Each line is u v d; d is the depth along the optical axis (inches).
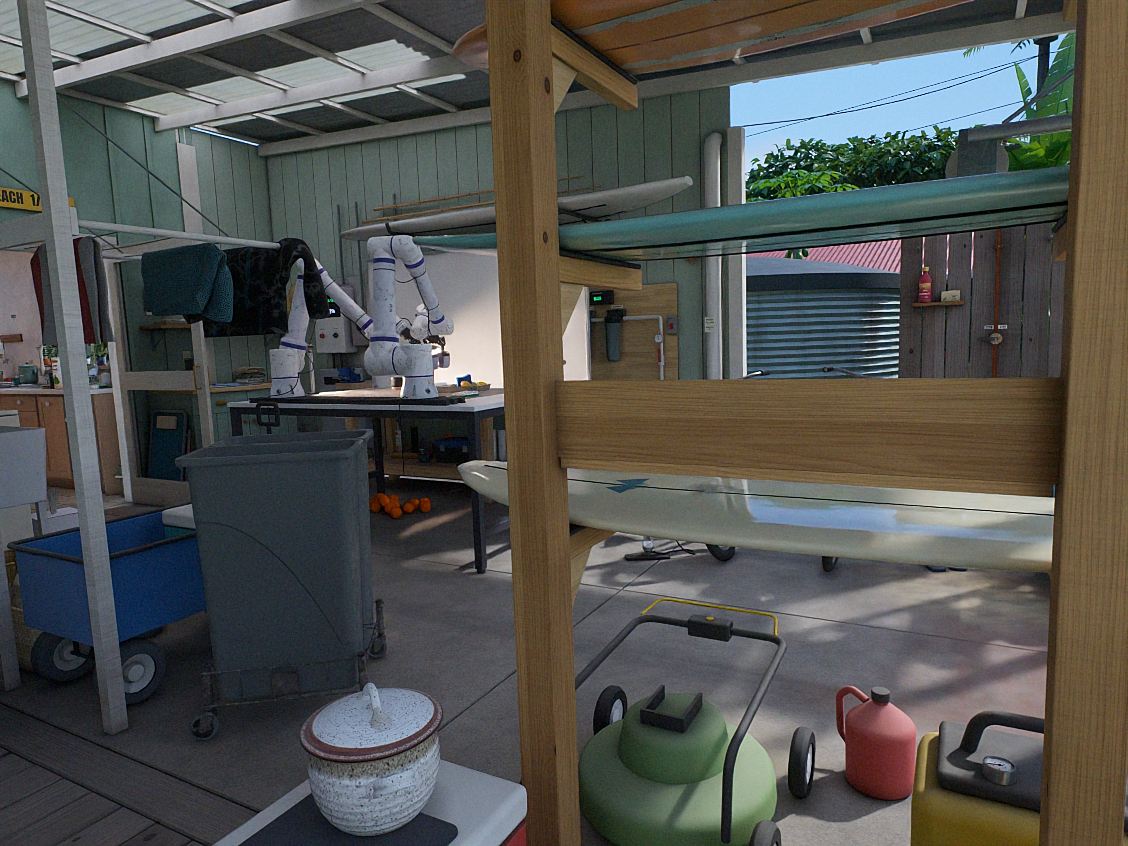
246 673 87.08
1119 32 35.05
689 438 50.28
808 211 46.25
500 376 199.05
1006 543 45.87
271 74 196.00
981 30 155.58
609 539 168.12
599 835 67.92
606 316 204.68
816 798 72.13
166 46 165.89
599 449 53.79
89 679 104.87
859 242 58.03
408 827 46.00
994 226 52.53
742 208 48.03
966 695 91.16
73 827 71.94
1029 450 40.63
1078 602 38.72
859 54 167.40
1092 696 38.93
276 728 89.33
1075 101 37.90
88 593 87.83
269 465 83.97
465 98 214.00
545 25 52.40
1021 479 40.98
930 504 55.60
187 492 214.56
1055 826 40.54
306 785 51.09
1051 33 149.98
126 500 232.75
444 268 203.77
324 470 85.11
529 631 56.52
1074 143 37.81
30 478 130.96
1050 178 40.65
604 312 209.73
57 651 102.86
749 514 55.18
